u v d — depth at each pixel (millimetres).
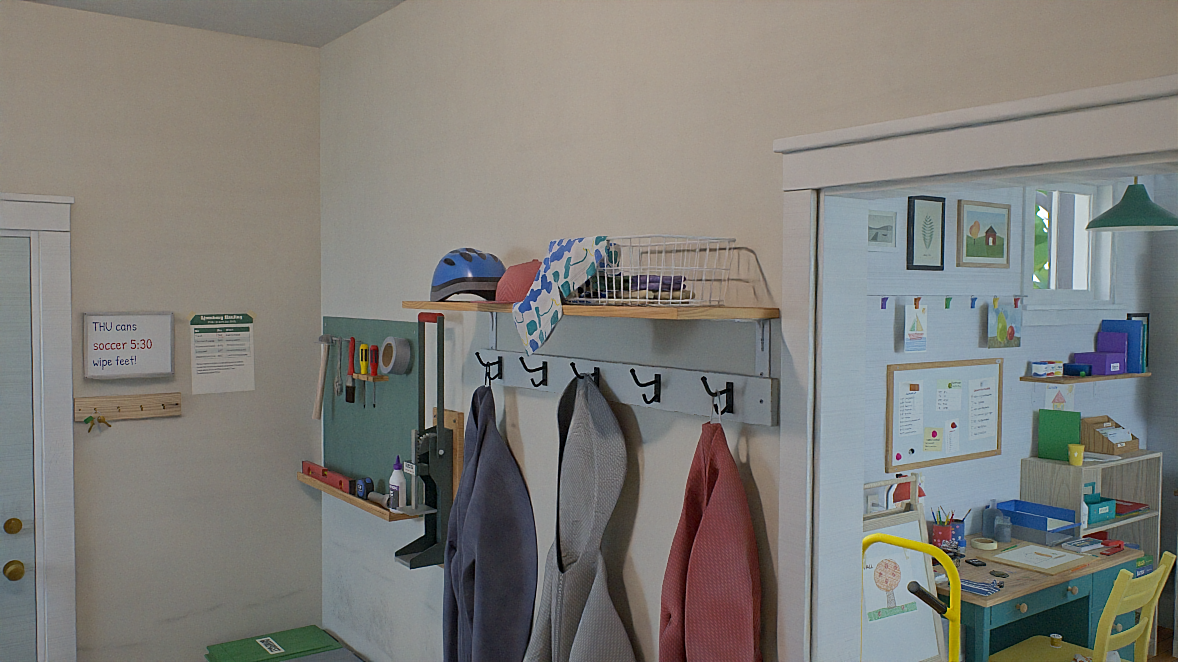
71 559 3186
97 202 3210
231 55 3445
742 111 1865
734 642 1770
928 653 3537
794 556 1755
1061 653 3769
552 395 2412
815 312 1728
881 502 4105
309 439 3662
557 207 2379
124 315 3262
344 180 3463
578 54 2297
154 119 3304
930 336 4266
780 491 1779
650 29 2082
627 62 2148
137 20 3262
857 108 1646
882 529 3505
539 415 2461
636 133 2127
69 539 3181
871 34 1620
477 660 2478
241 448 3515
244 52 3471
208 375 3436
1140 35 1276
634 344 2146
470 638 2525
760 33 1823
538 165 2444
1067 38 1354
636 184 2130
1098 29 1320
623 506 2188
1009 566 3967
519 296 2144
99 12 3187
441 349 2751
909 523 3598
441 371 2754
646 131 2099
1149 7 1266
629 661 2099
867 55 1628
